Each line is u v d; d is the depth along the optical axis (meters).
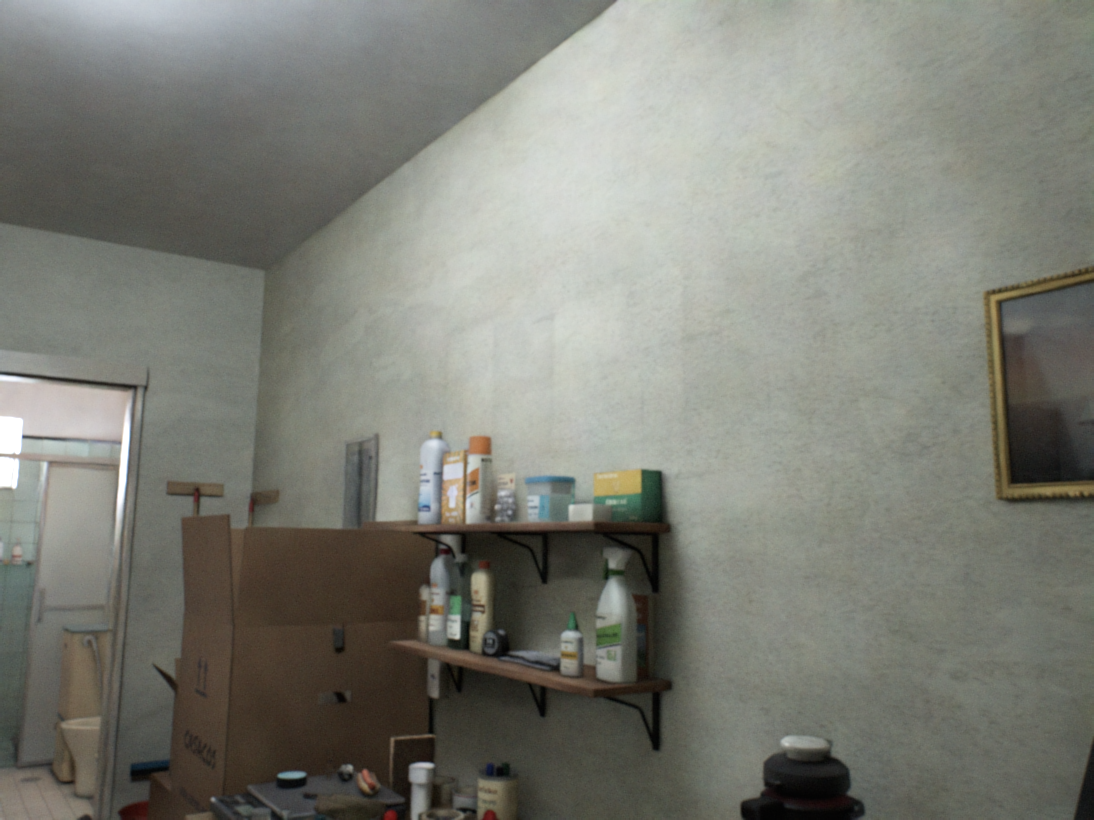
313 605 2.556
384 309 3.355
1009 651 1.335
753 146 1.865
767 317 1.789
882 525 1.531
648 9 2.201
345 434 3.556
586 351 2.280
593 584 2.168
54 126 3.067
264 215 3.880
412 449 3.050
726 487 1.837
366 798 2.174
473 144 2.892
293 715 2.497
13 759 5.782
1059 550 1.290
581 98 2.406
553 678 1.914
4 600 6.339
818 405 1.665
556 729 2.235
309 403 3.932
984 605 1.372
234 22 2.433
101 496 5.970
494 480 2.591
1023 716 1.309
